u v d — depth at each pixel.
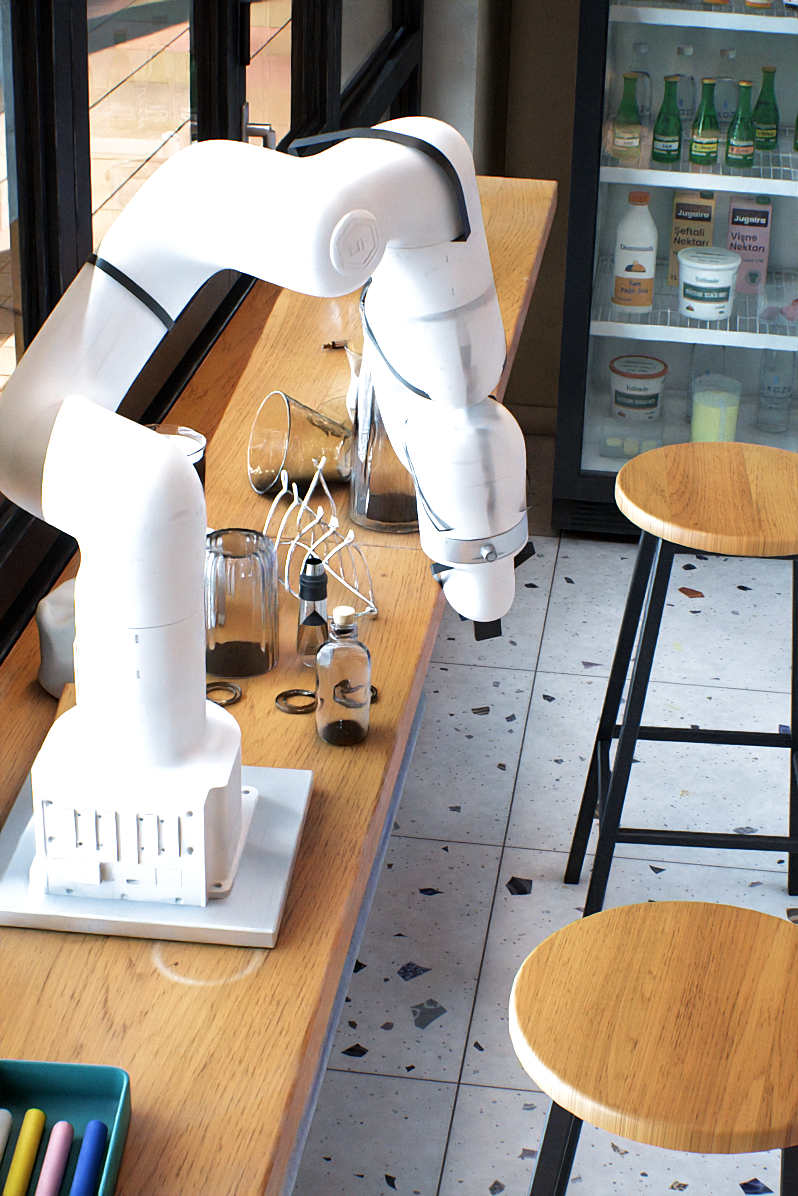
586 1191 2.643
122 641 1.288
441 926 3.164
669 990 1.796
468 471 1.454
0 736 1.535
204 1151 1.138
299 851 1.410
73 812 1.300
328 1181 2.651
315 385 2.195
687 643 4.012
